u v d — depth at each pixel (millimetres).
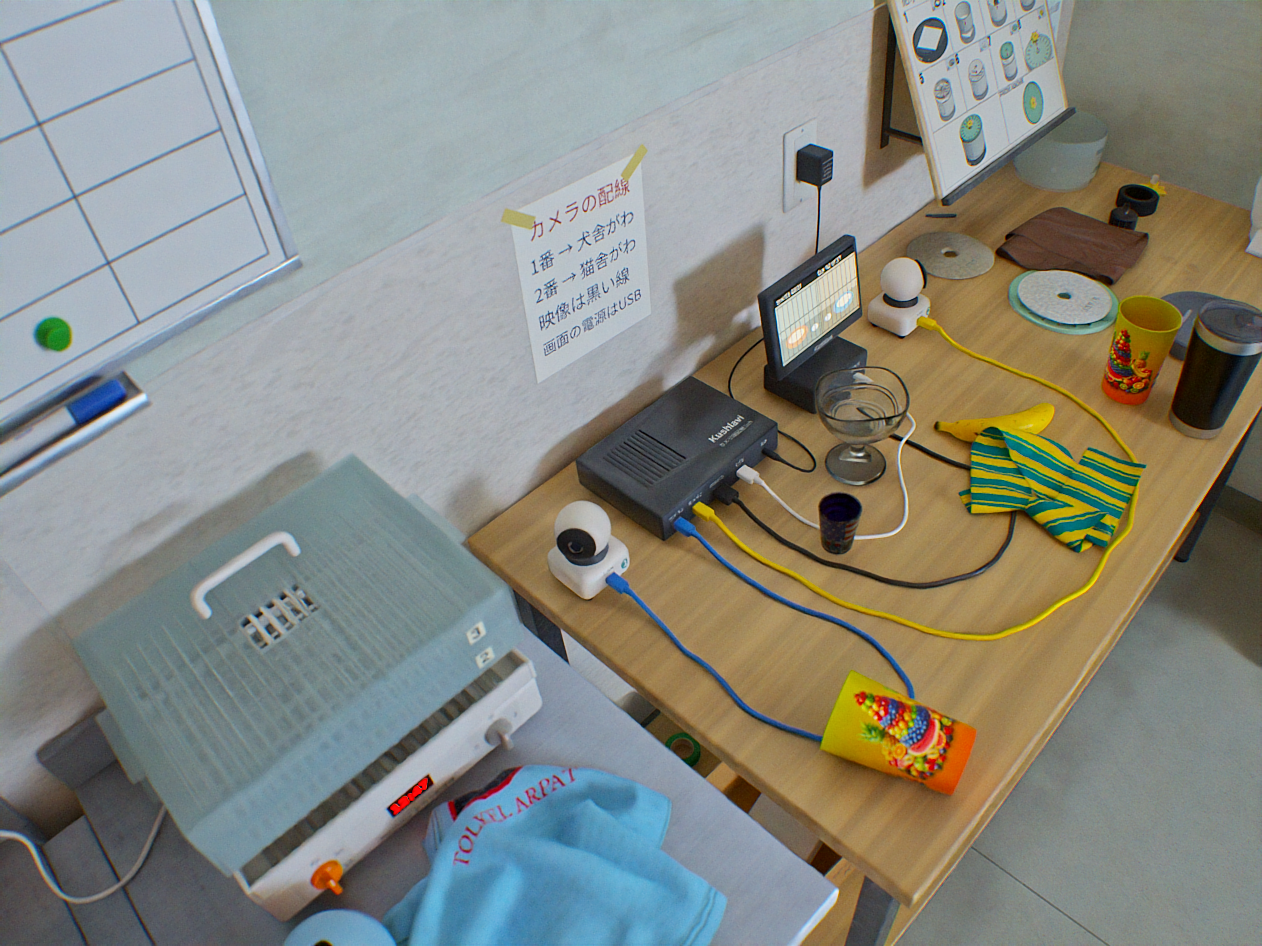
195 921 730
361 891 742
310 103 718
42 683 774
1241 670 1723
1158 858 1484
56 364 649
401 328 897
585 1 864
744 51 1060
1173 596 1870
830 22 1149
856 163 1350
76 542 742
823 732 878
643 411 1168
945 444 1142
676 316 1208
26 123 560
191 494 807
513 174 906
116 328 672
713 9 991
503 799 762
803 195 1279
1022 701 876
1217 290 1323
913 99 1240
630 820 749
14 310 609
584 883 701
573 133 936
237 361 781
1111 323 1280
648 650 967
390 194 815
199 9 603
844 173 1339
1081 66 1710
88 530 746
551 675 885
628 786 774
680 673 943
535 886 717
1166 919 1409
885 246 1480
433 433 994
